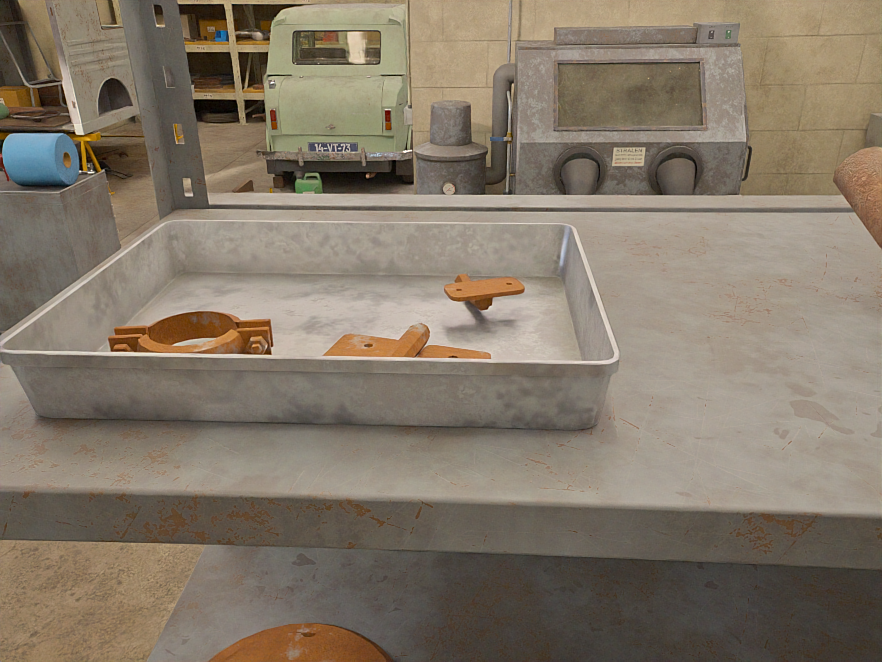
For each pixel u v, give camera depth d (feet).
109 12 32.528
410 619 2.371
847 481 1.066
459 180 11.448
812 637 2.303
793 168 12.497
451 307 1.631
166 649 2.281
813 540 1.026
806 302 1.647
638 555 1.056
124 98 23.762
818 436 1.169
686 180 10.021
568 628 2.334
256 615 2.394
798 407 1.248
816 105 12.053
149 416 1.224
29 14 26.960
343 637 2.095
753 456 1.122
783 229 2.122
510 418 1.183
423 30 11.904
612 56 10.555
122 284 1.567
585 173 10.124
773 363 1.390
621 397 1.282
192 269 1.847
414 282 1.769
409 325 1.547
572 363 1.117
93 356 1.160
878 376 1.342
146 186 23.713
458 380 1.149
